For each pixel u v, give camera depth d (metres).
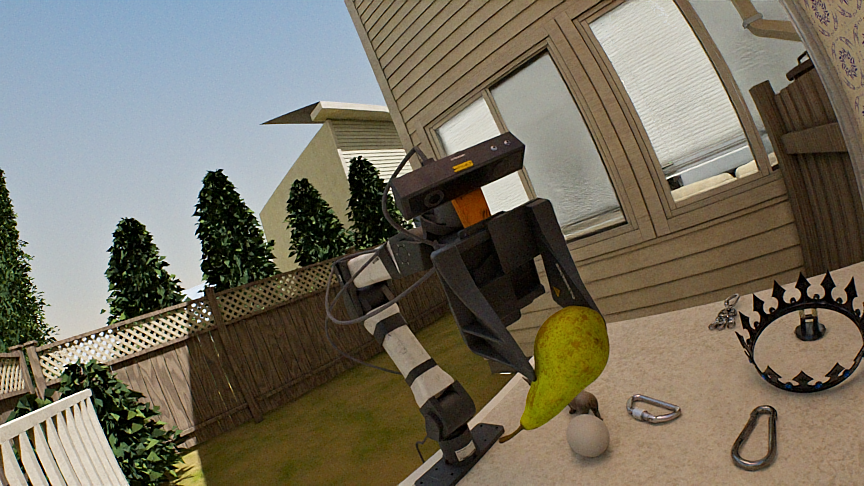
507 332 0.227
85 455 0.776
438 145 2.400
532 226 0.277
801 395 0.236
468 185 0.274
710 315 0.569
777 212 1.005
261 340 3.501
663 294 1.500
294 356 3.704
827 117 0.518
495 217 0.278
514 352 0.219
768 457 0.198
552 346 0.204
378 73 2.634
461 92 2.124
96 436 0.963
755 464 0.204
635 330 0.709
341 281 0.602
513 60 1.816
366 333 4.473
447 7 2.025
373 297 0.610
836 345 0.247
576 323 0.202
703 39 1.067
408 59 2.393
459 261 0.252
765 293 0.498
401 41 2.391
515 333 2.272
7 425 0.396
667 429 0.354
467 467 0.476
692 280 1.375
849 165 0.466
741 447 0.243
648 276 1.548
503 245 0.275
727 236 1.207
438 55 2.186
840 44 0.239
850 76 0.249
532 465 0.428
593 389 0.561
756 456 0.217
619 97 1.453
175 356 2.809
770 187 1.004
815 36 0.297
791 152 0.816
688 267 1.380
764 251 1.075
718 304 0.589
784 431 0.215
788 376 0.279
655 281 1.521
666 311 1.499
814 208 0.793
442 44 2.142
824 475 0.133
